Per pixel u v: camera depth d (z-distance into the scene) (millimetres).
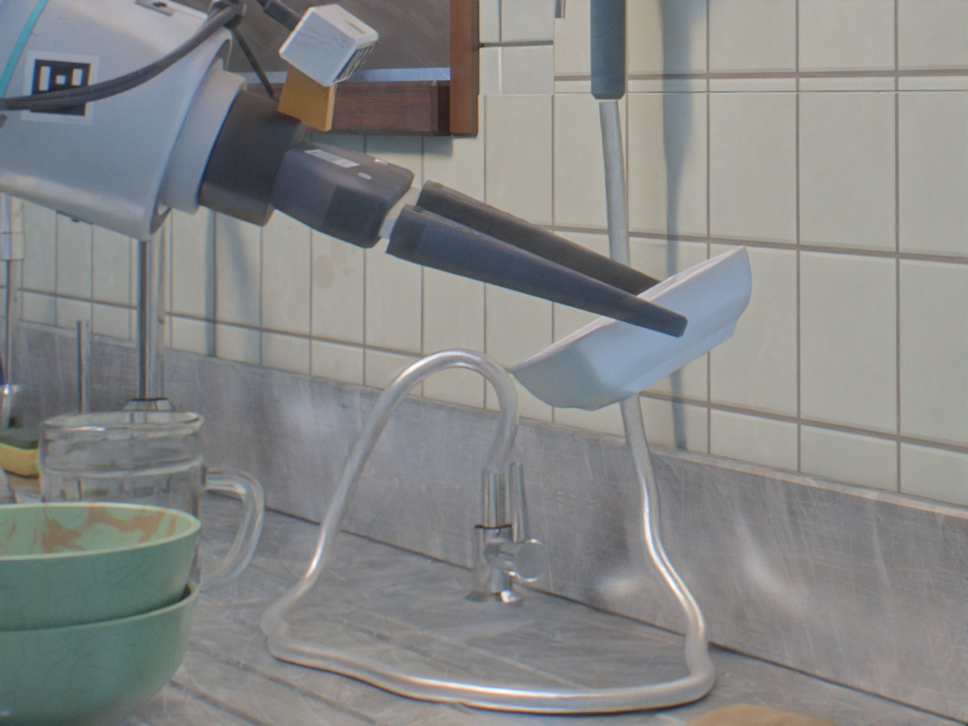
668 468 1732
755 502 1648
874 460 1564
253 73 3467
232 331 2350
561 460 1848
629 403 1726
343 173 1174
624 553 1777
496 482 1826
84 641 1262
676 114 1747
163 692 1579
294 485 2214
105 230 2607
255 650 1692
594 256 1283
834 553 1579
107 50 1179
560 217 1873
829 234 1602
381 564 1992
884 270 1556
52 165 1179
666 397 1755
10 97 1114
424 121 2011
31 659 1254
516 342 1924
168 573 1300
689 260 1732
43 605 1257
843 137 1591
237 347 2341
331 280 2184
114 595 1274
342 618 1774
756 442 1666
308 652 1635
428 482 2014
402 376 1830
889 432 1551
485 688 1521
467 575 1942
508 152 1936
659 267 1763
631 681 1590
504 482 1830
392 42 2311
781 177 1645
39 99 1116
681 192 1741
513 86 1932
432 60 2280
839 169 1594
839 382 1593
